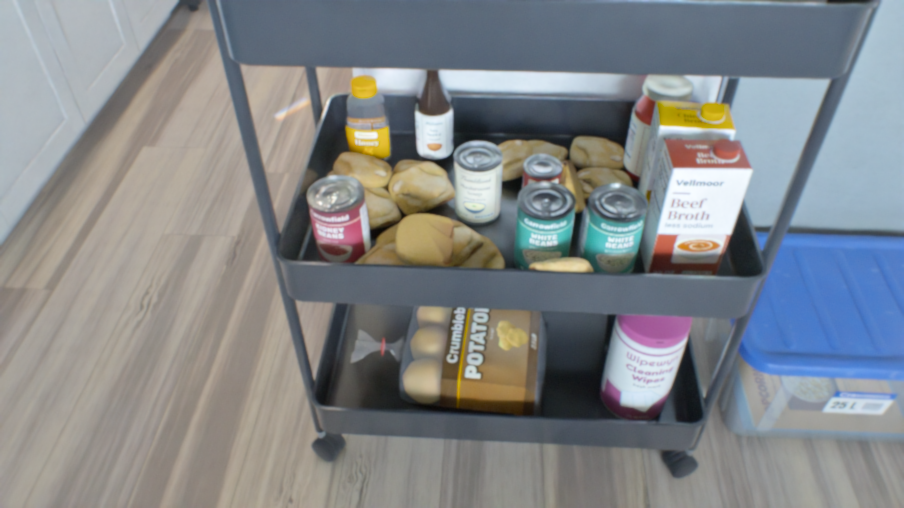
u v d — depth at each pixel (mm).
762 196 1347
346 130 1253
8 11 1584
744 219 980
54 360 1471
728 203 902
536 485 1266
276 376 1438
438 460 1303
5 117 1588
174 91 2205
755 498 1245
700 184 883
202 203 1823
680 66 701
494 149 1050
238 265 1663
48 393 1414
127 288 1614
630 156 1123
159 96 2185
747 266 963
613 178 1124
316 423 1250
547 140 1233
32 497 1257
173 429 1353
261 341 1503
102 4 1961
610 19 672
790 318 1212
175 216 1788
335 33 699
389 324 1363
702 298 921
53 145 1754
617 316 1104
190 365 1460
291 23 694
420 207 1087
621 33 681
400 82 1228
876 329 1191
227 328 1529
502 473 1283
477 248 1000
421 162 1164
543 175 1027
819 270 1292
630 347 1087
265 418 1369
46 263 1674
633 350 1086
